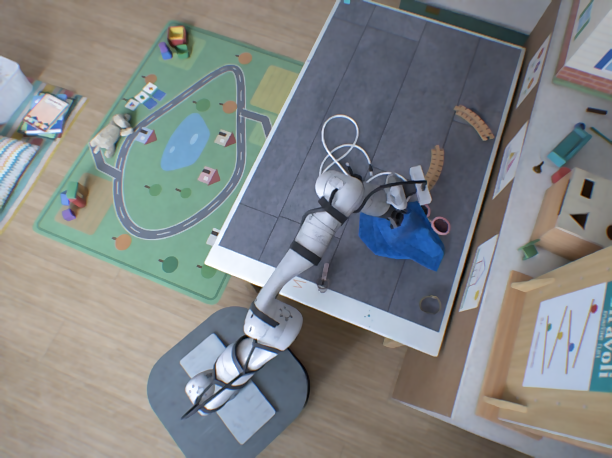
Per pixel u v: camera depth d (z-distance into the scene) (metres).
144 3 2.357
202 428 1.371
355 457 1.613
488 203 1.320
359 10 1.599
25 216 1.927
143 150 2.042
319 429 1.644
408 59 1.524
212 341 1.453
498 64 1.521
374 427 1.648
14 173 1.933
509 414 0.869
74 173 1.997
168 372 1.427
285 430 1.642
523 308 0.992
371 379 1.707
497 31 1.781
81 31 2.287
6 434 1.627
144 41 2.268
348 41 1.549
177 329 1.766
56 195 1.958
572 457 0.905
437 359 1.228
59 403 1.666
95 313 1.784
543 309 0.894
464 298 1.189
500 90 1.483
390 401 1.680
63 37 2.272
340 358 1.733
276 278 0.838
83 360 1.721
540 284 0.930
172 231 1.905
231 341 1.463
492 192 1.322
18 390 1.680
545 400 0.760
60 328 1.762
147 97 2.141
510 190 1.145
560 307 0.829
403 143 1.408
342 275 1.256
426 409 1.151
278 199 1.336
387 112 1.448
